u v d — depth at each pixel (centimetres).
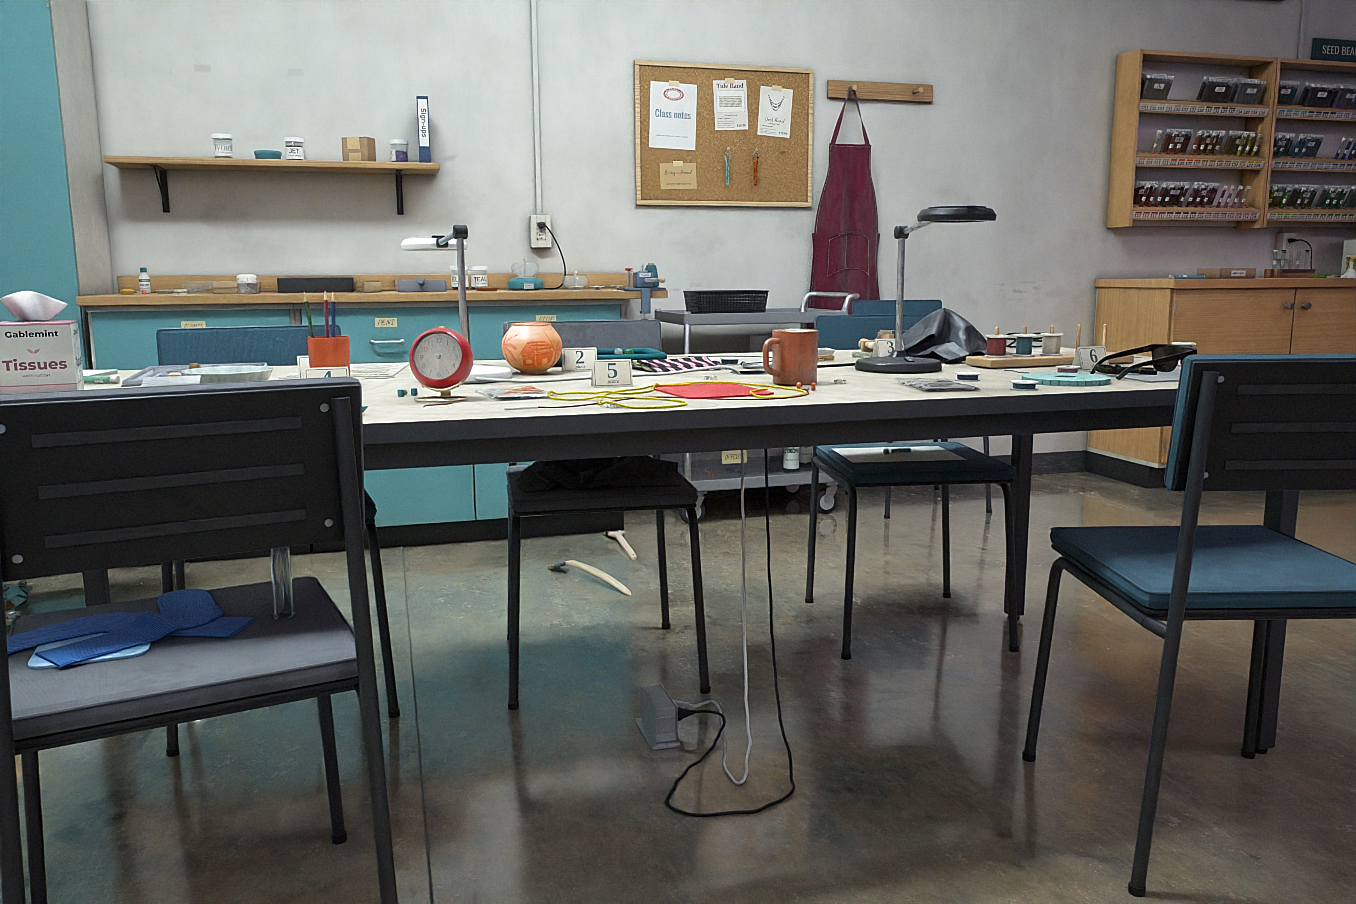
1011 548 255.0
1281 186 480.2
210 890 159.5
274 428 114.8
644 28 399.9
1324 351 455.0
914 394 168.0
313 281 349.8
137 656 129.1
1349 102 481.7
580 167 401.6
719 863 165.9
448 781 193.3
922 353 232.0
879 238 438.3
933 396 165.2
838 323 284.5
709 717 220.5
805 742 208.5
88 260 333.4
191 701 120.5
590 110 399.2
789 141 421.8
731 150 415.8
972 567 331.0
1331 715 219.6
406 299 338.4
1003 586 310.9
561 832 175.4
